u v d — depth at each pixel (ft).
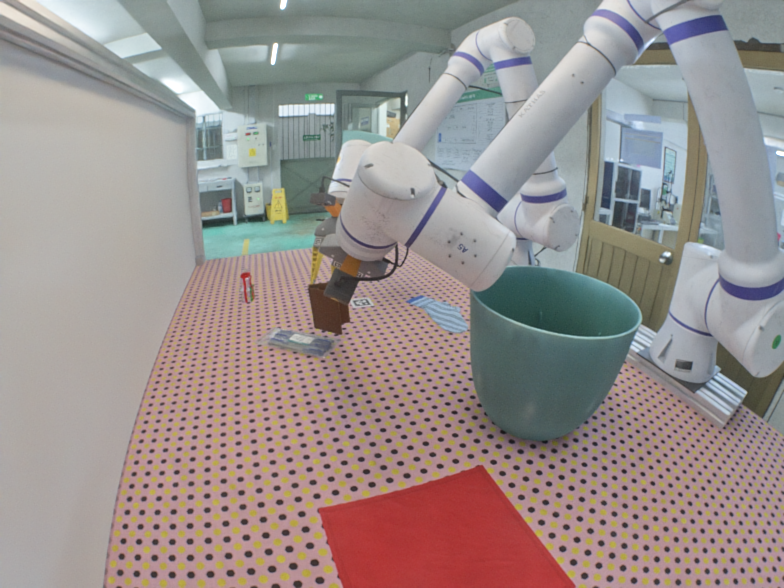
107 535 1.061
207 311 3.391
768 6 1.564
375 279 1.756
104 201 1.704
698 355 1.931
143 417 1.905
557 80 1.510
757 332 1.194
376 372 2.540
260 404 2.162
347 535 1.344
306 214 22.626
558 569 1.096
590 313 2.110
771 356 1.201
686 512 1.166
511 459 1.753
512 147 1.684
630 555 1.061
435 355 2.752
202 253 4.839
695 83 1.032
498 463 1.735
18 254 0.839
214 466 1.645
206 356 2.637
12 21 0.412
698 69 0.959
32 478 0.699
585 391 1.514
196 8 6.034
